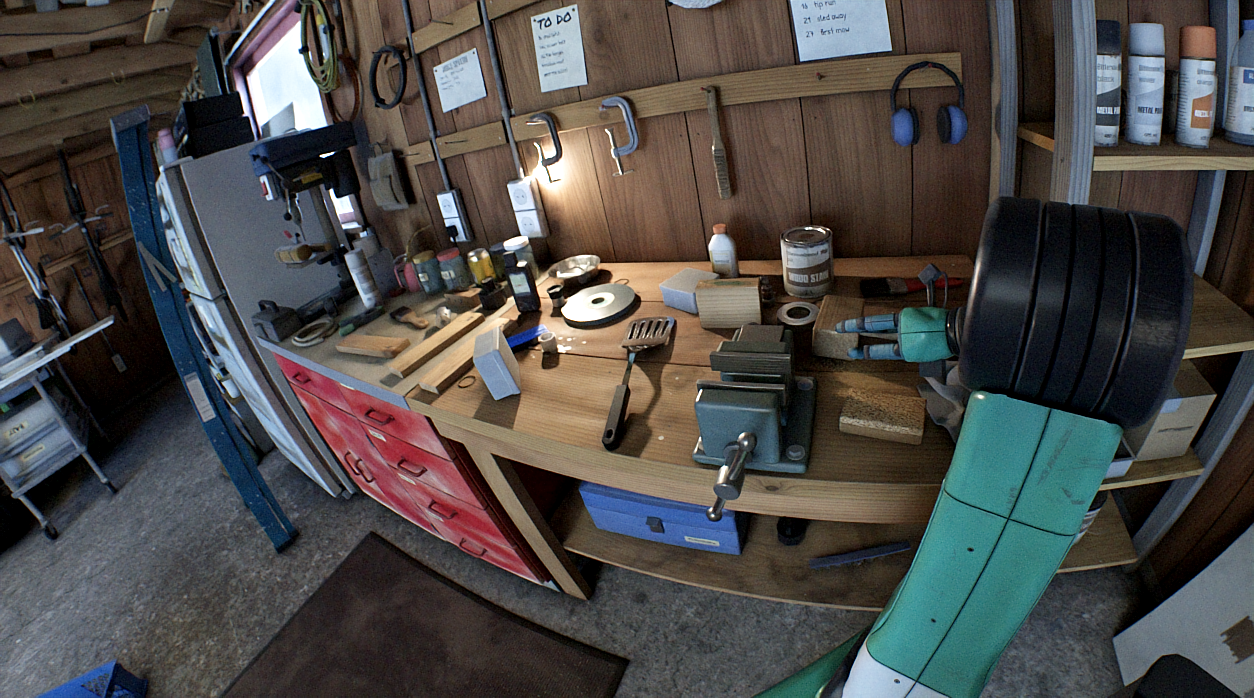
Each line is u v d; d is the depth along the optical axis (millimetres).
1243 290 503
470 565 1195
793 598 780
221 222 1080
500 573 1169
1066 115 468
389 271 1296
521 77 1102
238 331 1121
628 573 1157
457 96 1192
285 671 678
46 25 642
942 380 531
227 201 1102
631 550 971
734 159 1008
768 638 895
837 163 933
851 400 532
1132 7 564
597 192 1165
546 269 1270
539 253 1322
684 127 1016
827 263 840
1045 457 138
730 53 913
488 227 1356
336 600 982
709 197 1067
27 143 1123
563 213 1231
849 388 556
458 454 846
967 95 779
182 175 939
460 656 866
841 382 609
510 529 958
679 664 857
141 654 502
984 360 152
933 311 465
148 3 1109
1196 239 629
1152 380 101
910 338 458
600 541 1006
